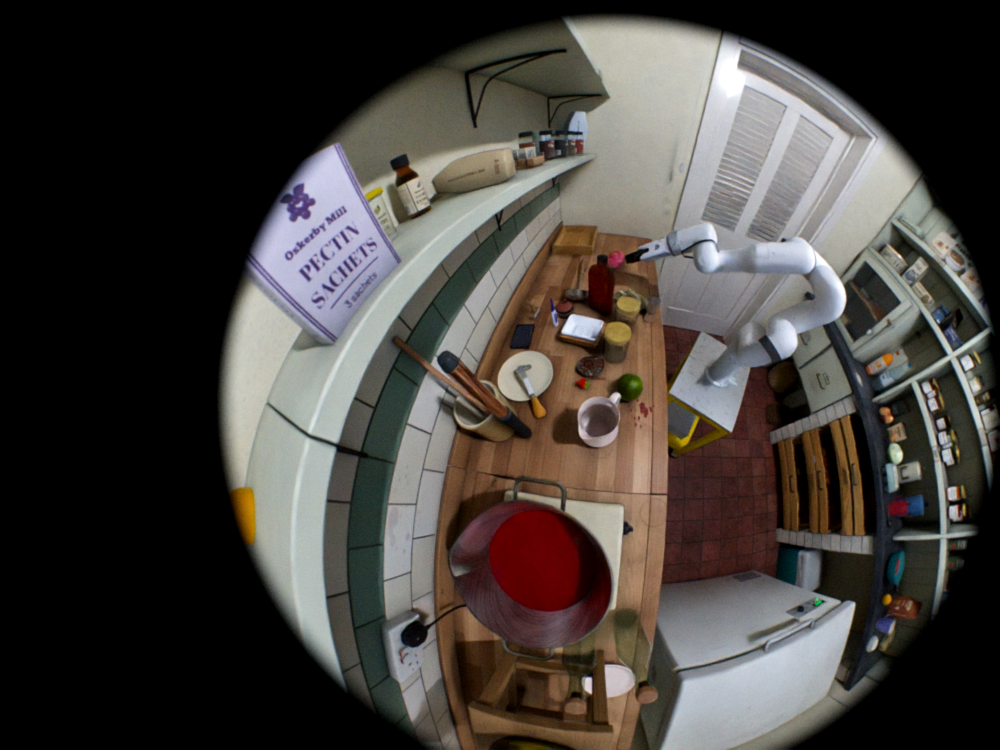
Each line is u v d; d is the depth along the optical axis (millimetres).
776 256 338
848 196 342
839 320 874
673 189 710
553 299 712
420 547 271
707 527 1218
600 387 577
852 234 516
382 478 213
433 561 302
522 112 235
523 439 505
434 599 260
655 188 720
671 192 727
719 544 1167
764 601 615
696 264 476
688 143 470
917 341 401
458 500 415
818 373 1018
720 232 983
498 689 130
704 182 713
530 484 463
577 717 151
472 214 141
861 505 567
